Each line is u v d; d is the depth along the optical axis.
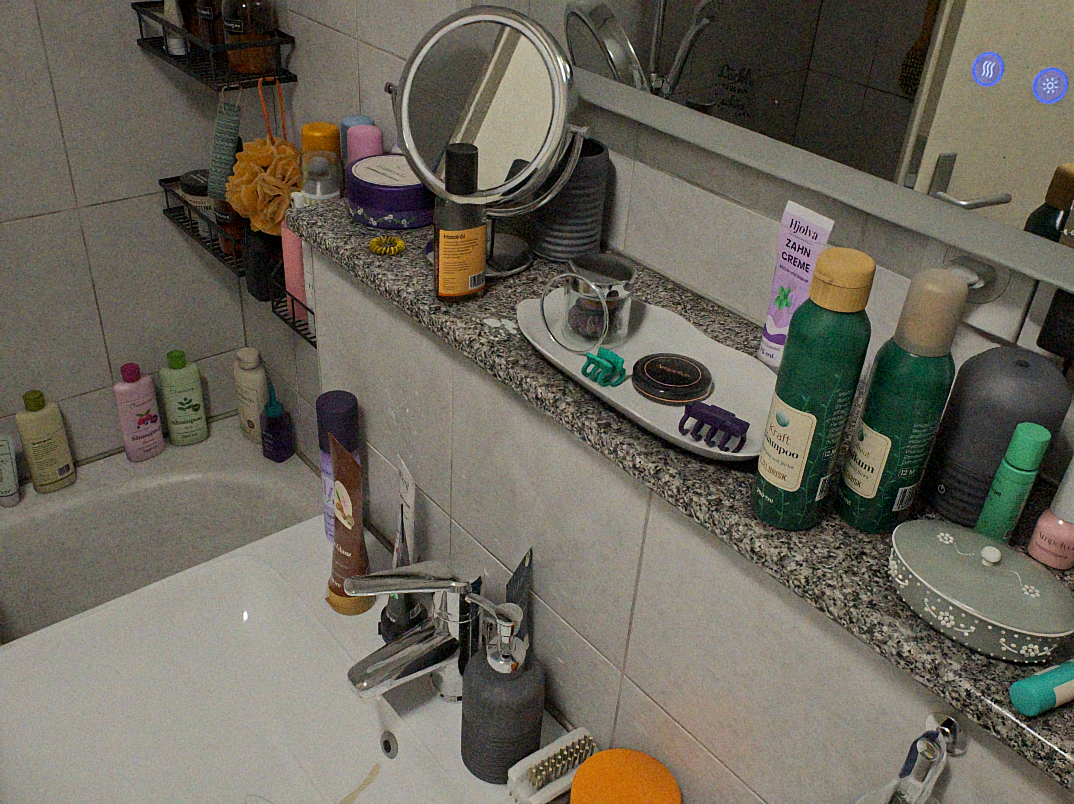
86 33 1.474
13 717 0.971
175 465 1.803
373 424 1.073
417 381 0.965
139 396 1.740
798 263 0.749
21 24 1.414
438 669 0.941
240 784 0.982
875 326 0.790
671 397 0.746
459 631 0.904
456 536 1.003
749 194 0.846
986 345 0.721
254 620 1.101
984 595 0.550
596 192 0.932
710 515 0.661
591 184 0.923
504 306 0.882
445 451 0.965
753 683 0.712
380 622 1.022
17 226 1.537
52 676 0.998
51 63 1.462
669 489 0.686
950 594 0.555
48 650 0.998
